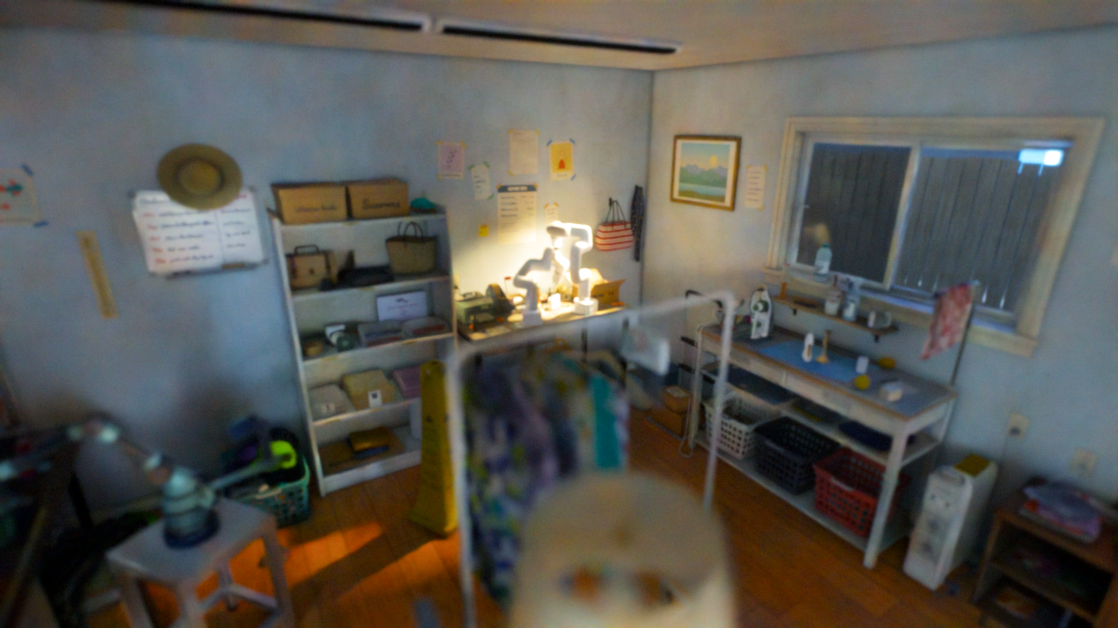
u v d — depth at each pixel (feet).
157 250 9.149
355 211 9.600
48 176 8.198
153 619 7.394
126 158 8.616
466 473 5.544
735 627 7.993
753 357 10.368
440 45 9.320
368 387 10.744
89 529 8.727
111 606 8.173
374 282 10.104
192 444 10.322
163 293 9.389
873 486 10.427
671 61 11.423
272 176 9.749
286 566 8.992
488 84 11.337
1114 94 6.776
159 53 8.463
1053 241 7.492
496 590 5.370
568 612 2.301
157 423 9.911
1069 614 7.334
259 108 9.354
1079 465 7.672
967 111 8.099
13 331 8.496
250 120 9.335
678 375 14.246
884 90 9.018
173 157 8.891
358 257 10.826
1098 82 6.877
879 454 8.699
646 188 14.364
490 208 12.167
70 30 7.877
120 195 8.707
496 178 12.036
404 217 9.924
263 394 10.743
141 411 9.723
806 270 11.097
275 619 7.500
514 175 12.245
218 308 9.898
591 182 13.393
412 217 10.000
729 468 11.659
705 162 12.478
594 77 12.602
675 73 12.819
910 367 9.451
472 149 11.557
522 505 5.020
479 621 8.044
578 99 12.547
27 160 8.029
